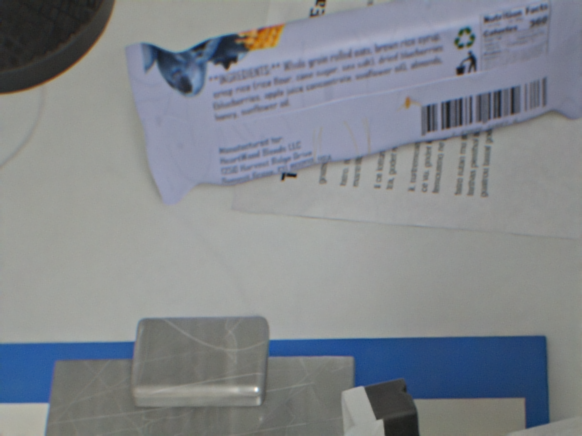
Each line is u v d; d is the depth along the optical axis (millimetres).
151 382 513
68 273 558
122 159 582
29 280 557
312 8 614
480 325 539
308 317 544
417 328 540
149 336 522
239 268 556
